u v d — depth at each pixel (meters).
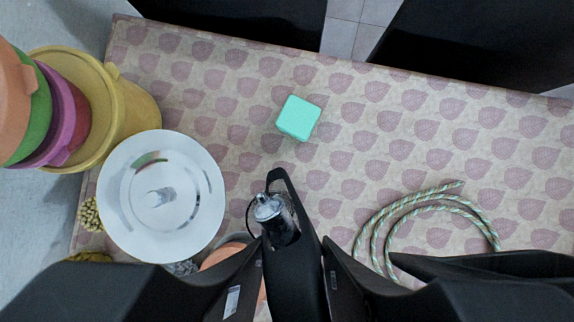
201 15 0.423
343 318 0.088
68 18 0.401
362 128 0.391
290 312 0.087
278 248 0.112
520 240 0.378
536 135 0.371
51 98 0.229
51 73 0.243
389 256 0.122
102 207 0.290
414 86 0.383
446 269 0.109
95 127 0.290
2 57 0.188
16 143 0.201
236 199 0.412
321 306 0.086
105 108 0.288
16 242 0.401
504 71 0.448
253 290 0.107
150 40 0.414
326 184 0.399
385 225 0.394
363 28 1.105
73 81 0.290
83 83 0.289
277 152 0.404
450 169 0.383
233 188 0.412
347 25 1.110
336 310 0.101
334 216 0.400
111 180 0.291
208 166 0.280
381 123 0.388
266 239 0.119
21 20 0.343
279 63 0.398
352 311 0.076
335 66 0.392
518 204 0.376
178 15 0.433
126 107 0.307
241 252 0.101
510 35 0.363
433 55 0.454
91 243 0.436
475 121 0.377
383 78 0.386
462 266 0.115
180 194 0.286
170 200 0.287
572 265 0.099
